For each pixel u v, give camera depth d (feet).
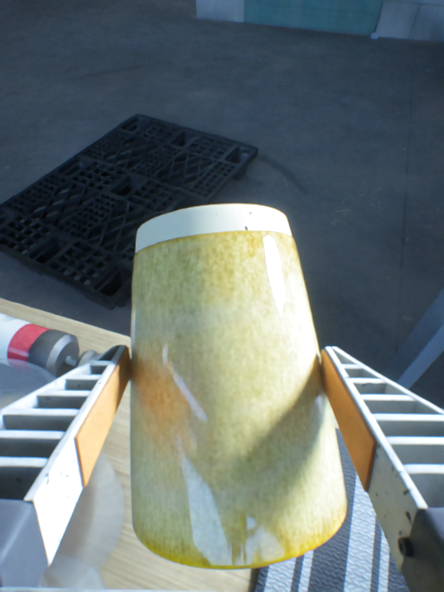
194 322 0.379
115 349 0.428
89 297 4.421
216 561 0.347
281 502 0.356
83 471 0.298
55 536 0.257
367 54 10.038
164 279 0.399
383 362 4.254
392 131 7.486
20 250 4.942
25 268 5.209
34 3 13.238
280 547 0.350
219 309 0.377
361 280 5.027
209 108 8.159
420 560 0.219
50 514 0.249
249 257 0.392
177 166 6.147
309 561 0.827
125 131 6.772
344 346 4.389
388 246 5.431
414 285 4.966
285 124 7.694
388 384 0.357
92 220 5.231
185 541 0.357
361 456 0.305
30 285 5.014
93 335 1.220
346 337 4.466
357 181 6.435
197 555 0.352
